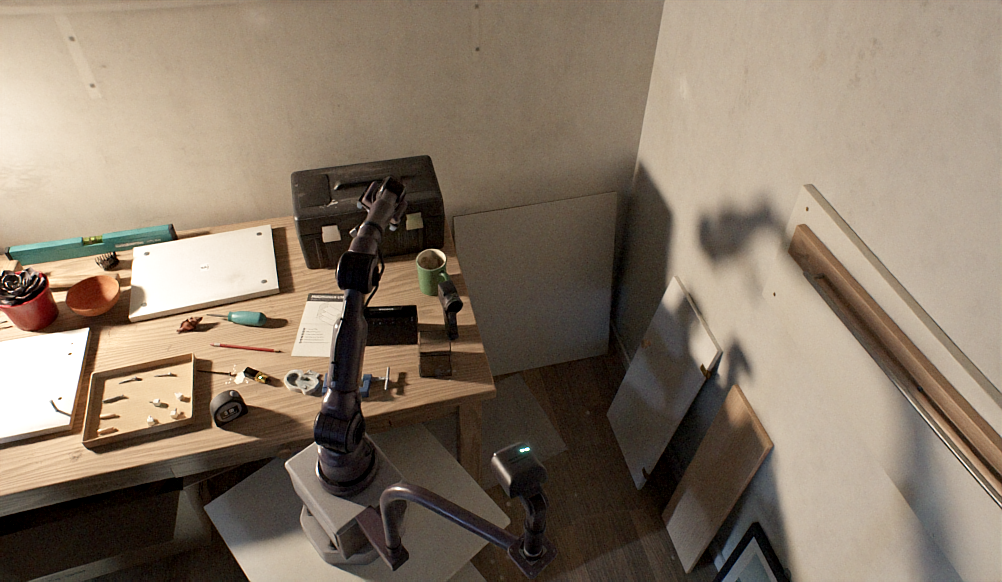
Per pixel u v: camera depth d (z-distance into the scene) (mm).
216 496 2384
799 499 1754
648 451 2347
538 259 2512
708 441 2072
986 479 1159
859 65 1339
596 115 2230
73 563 1881
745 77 1699
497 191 2325
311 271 2003
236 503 1685
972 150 1137
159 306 1879
